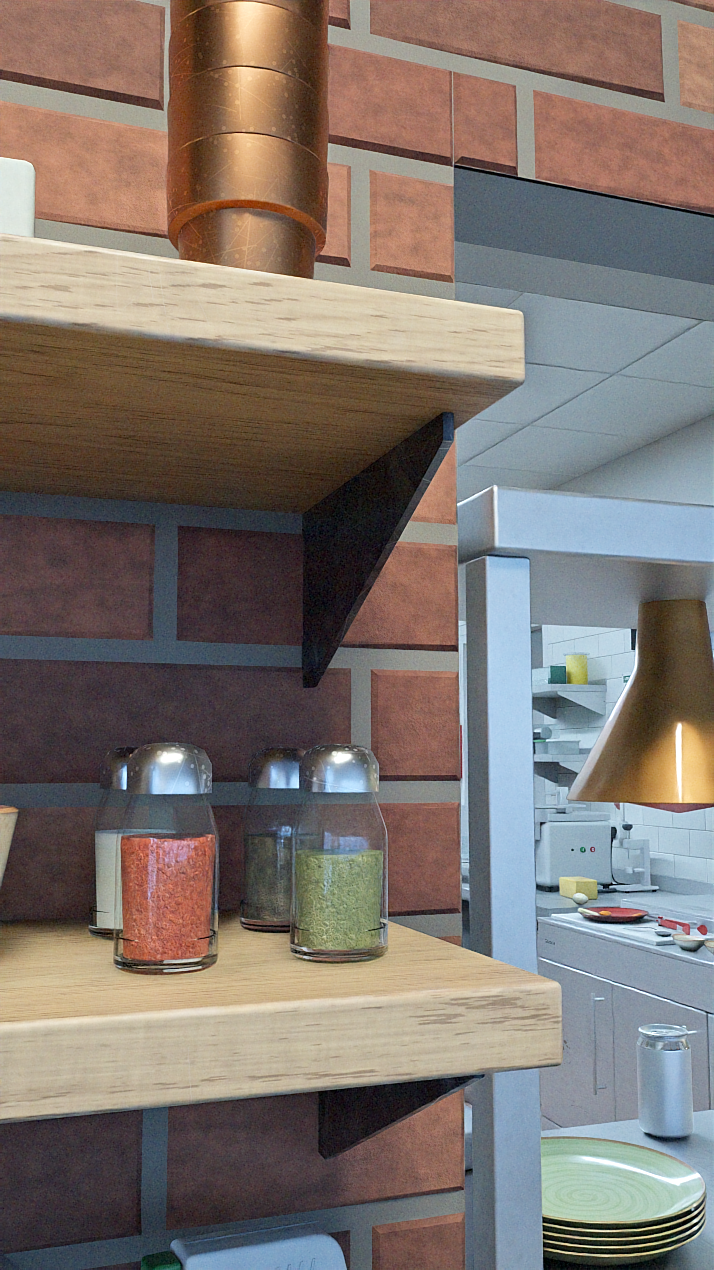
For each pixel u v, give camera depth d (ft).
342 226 2.173
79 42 2.038
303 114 1.637
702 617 2.761
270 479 1.842
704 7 2.549
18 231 1.456
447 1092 1.474
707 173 2.498
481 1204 2.066
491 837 2.092
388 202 2.214
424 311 1.347
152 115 2.079
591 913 11.837
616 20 2.460
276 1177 1.939
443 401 1.447
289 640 2.053
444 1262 2.020
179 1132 1.895
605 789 2.628
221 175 1.589
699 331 11.222
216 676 1.996
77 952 1.519
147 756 1.388
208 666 2.000
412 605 2.139
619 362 12.085
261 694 2.020
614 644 15.787
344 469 1.780
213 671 1.995
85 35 2.044
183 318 1.244
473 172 2.315
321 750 1.472
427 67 2.278
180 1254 1.575
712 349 11.709
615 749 2.680
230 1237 1.627
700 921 11.331
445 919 2.102
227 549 2.029
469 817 2.175
